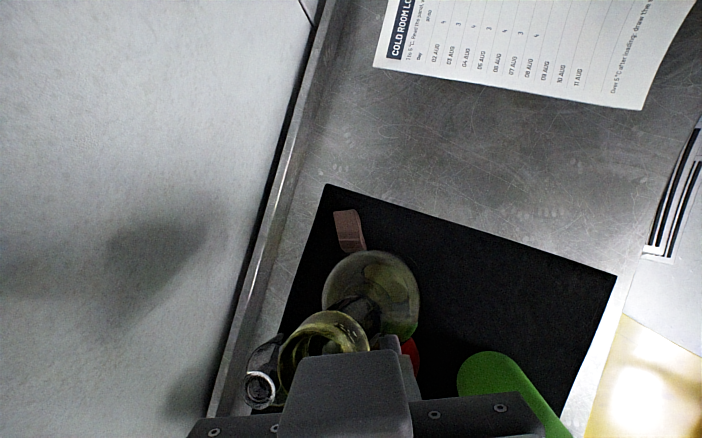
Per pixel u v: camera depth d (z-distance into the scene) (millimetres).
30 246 191
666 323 1112
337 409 87
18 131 174
